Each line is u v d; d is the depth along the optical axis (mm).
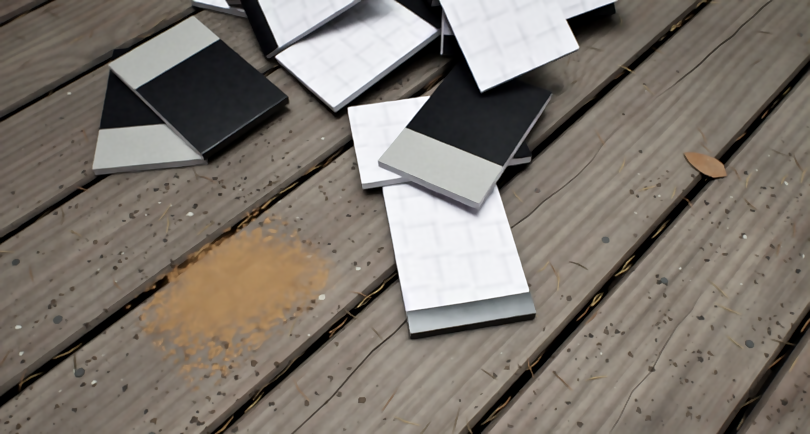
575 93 729
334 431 516
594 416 524
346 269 599
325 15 728
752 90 733
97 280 590
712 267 603
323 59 726
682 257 609
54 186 649
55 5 807
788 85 761
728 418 525
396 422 520
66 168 662
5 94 720
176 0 814
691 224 630
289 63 730
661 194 650
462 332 564
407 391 534
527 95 686
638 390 537
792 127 702
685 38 781
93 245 610
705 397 534
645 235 625
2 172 658
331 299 582
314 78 712
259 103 686
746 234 624
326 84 705
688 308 579
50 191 646
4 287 585
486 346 557
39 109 708
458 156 636
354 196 646
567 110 714
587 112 715
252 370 544
